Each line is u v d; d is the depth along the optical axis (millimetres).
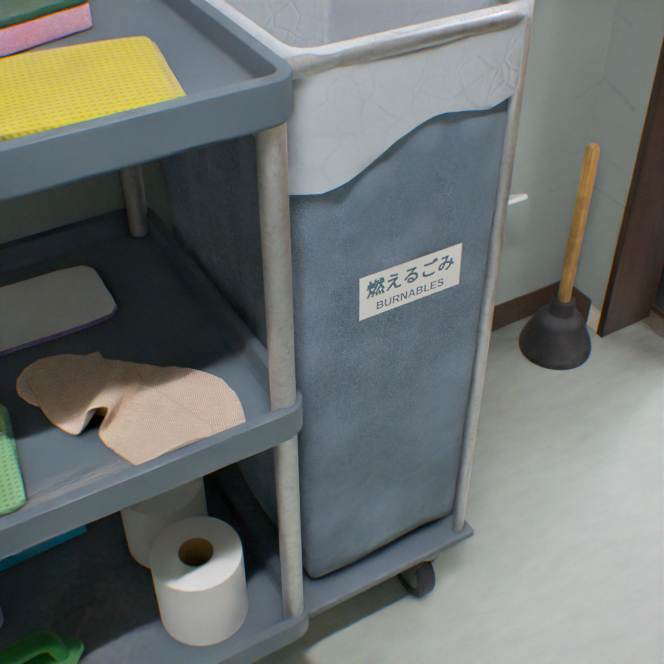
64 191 1174
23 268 1130
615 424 1617
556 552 1409
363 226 855
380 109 782
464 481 1200
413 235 897
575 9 1449
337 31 1120
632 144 1560
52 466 886
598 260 1732
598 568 1386
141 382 964
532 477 1524
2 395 960
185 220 1108
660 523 1451
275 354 865
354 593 1200
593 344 1780
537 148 1585
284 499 995
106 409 940
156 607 1177
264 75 727
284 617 1149
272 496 1205
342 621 1317
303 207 812
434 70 789
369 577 1211
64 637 1104
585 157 1508
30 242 1128
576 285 1813
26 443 908
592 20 1481
